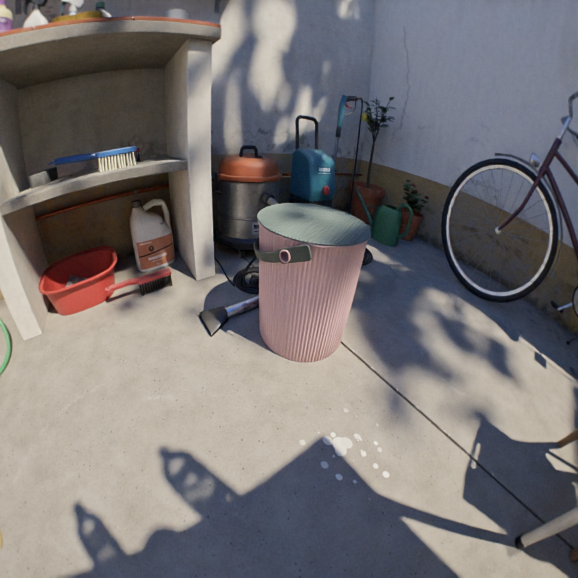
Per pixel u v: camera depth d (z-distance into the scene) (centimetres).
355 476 43.0
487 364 66.9
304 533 34.2
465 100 107.8
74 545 24.2
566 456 32.4
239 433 50.6
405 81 137.4
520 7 52.0
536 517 24.9
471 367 66.4
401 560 28.0
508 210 106.7
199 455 45.4
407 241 160.2
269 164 101.8
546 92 62.4
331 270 54.3
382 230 147.2
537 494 28.6
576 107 51.0
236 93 112.5
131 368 61.4
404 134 154.3
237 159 99.8
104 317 77.0
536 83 65.3
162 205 101.3
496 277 123.2
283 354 69.4
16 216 55.2
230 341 74.0
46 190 52.2
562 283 82.8
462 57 96.6
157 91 89.8
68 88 64.7
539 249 93.5
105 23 39.0
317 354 68.0
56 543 22.9
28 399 44.9
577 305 59.8
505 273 117.0
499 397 55.0
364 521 35.3
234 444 48.4
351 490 40.6
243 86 112.6
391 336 79.2
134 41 51.1
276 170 106.5
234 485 41.1
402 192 171.1
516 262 108.9
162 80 88.6
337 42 128.7
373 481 41.7
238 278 103.3
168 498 37.0
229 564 29.0
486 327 84.1
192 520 34.5
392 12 119.0
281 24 104.3
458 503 34.2
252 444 48.7
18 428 37.6
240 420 53.3
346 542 32.4
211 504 37.5
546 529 17.7
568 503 23.0
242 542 32.4
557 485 27.8
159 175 109.1
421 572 25.2
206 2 78.8
